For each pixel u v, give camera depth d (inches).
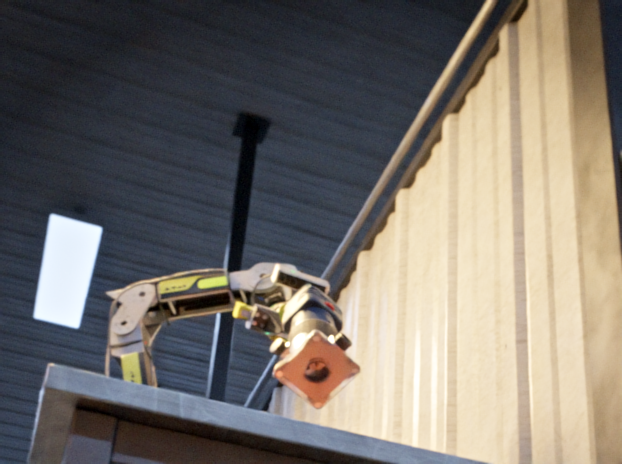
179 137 223.55
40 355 313.47
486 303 72.16
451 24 192.26
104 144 227.49
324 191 237.65
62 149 230.29
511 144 72.08
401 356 86.76
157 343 303.11
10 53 205.91
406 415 83.27
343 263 261.99
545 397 59.99
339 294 111.31
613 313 53.49
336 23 194.16
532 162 69.61
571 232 61.24
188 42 200.72
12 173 238.62
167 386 325.79
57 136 225.58
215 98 213.29
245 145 215.15
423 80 205.93
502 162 74.83
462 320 75.86
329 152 226.13
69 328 298.38
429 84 206.78
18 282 278.75
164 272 269.23
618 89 59.70
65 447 40.63
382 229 100.87
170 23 196.81
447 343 75.92
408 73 204.52
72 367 317.40
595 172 58.75
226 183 236.21
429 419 77.35
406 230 93.03
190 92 212.19
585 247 58.00
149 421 40.86
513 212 69.23
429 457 43.91
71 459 39.10
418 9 189.59
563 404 58.27
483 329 71.69
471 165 80.18
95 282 276.36
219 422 40.96
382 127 217.26
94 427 40.00
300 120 217.90
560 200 64.21
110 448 39.89
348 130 219.43
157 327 68.02
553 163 66.34
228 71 206.81
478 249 75.76
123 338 65.07
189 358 308.97
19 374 324.66
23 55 205.17
